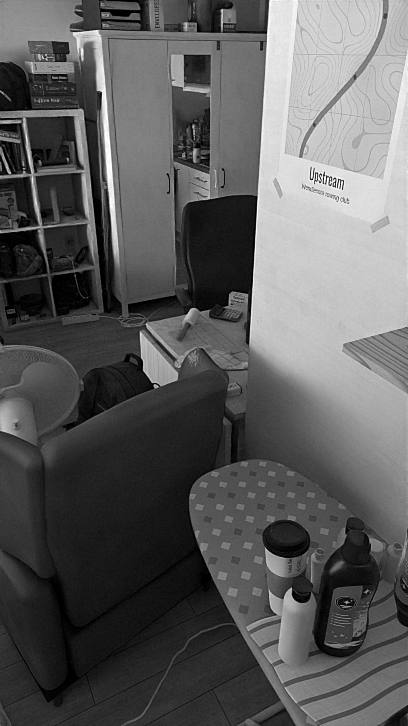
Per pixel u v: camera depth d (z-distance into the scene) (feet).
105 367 5.815
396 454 3.747
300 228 4.146
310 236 4.057
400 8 2.945
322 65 3.548
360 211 3.530
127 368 5.722
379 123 3.233
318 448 4.607
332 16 3.384
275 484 4.181
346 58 3.352
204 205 9.066
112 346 12.349
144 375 5.711
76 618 5.034
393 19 2.998
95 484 4.026
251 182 13.642
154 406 4.106
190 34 11.336
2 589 4.910
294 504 3.995
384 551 3.624
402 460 3.707
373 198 3.404
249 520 3.855
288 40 3.806
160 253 13.365
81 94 12.643
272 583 3.099
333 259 3.879
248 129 12.958
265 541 3.027
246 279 9.531
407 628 3.141
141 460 4.269
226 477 4.248
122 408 4.004
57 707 5.524
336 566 2.694
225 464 6.112
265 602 3.281
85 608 4.996
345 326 3.925
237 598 3.304
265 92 4.169
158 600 5.789
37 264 12.498
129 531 4.668
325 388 4.319
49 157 12.630
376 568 2.706
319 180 3.823
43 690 5.323
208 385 4.457
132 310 14.125
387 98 3.143
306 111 3.785
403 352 3.026
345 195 3.621
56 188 13.319
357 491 4.248
